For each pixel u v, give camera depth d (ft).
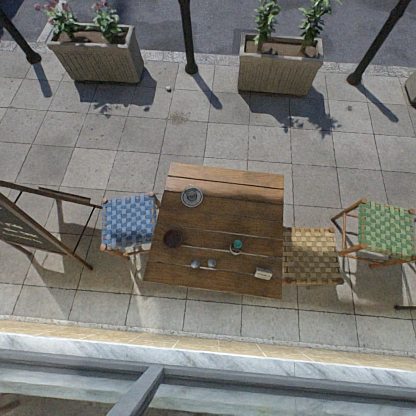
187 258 3.422
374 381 3.398
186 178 3.961
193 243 3.505
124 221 4.612
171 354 3.500
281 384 3.239
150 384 2.686
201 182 3.893
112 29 6.491
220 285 3.285
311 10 5.613
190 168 3.991
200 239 3.529
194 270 3.358
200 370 3.307
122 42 6.851
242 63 6.757
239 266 3.386
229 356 3.497
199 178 3.920
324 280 4.221
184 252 3.455
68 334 4.266
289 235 4.516
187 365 3.450
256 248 3.486
